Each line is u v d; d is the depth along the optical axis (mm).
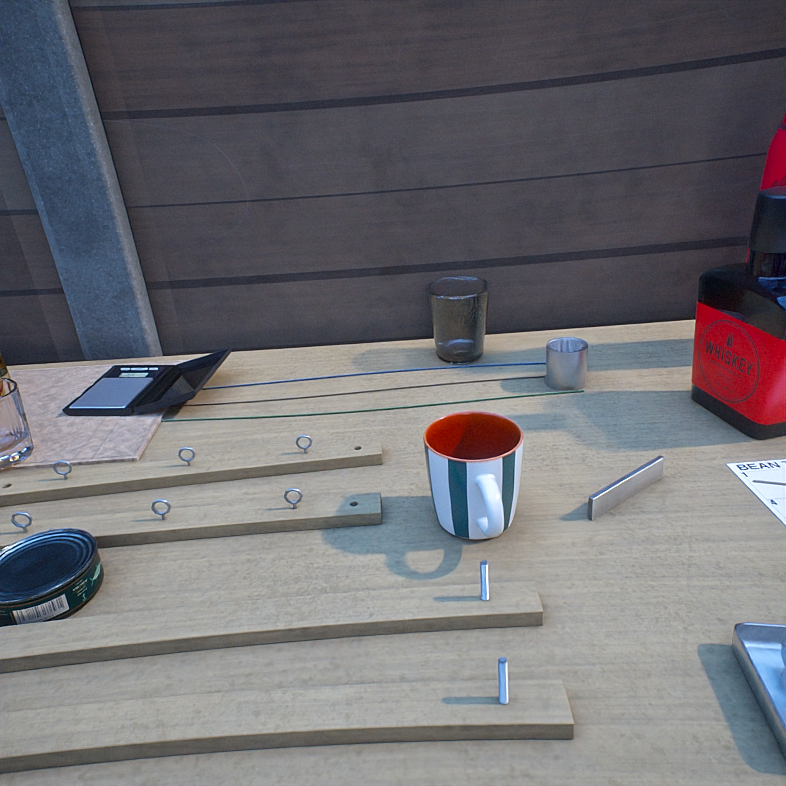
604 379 884
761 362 709
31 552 618
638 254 1020
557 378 861
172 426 858
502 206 989
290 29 896
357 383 925
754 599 553
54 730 481
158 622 553
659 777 437
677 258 1023
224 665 529
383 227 1001
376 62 911
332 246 1013
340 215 994
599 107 936
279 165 965
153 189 981
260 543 647
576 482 696
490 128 945
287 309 1056
